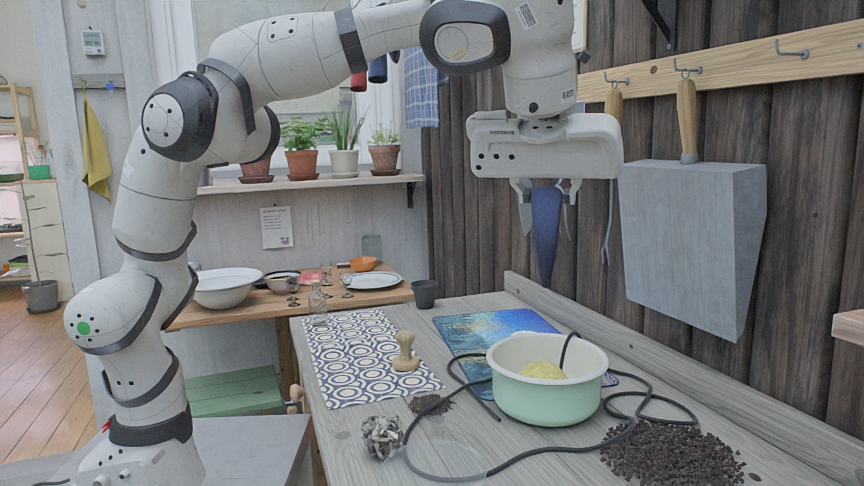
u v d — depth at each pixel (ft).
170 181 2.690
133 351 2.751
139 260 2.958
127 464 2.922
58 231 14.315
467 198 5.651
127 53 5.780
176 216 2.773
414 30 2.505
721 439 2.419
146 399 2.884
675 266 2.690
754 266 2.375
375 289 5.749
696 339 2.837
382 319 4.166
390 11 2.479
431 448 2.432
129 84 5.836
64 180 5.802
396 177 6.516
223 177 6.539
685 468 2.130
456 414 2.724
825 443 2.127
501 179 4.852
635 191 2.856
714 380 2.639
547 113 2.177
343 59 2.429
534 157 2.392
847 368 2.093
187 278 3.079
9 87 14.670
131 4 5.714
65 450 7.372
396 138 6.504
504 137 2.384
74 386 9.359
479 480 2.196
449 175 6.134
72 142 5.765
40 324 12.738
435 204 6.655
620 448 2.335
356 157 6.494
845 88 2.019
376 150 6.527
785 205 2.280
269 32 2.332
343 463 2.341
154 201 2.683
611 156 2.262
